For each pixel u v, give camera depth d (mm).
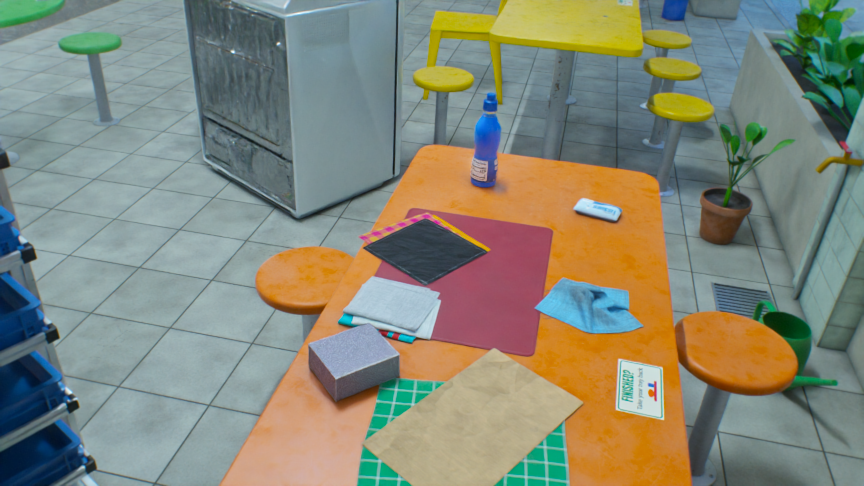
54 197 3171
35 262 2734
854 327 2451
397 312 1313
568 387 1185
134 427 2052
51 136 3717
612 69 5167
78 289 2600
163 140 3743
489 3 6734
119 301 2551
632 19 3359
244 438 2036
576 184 1836
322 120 2941
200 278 2696
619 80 4959
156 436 2027
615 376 1214
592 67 5185
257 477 998
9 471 1542
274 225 3056
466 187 1791
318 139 2967
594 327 1323
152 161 3525
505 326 1314
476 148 1756
